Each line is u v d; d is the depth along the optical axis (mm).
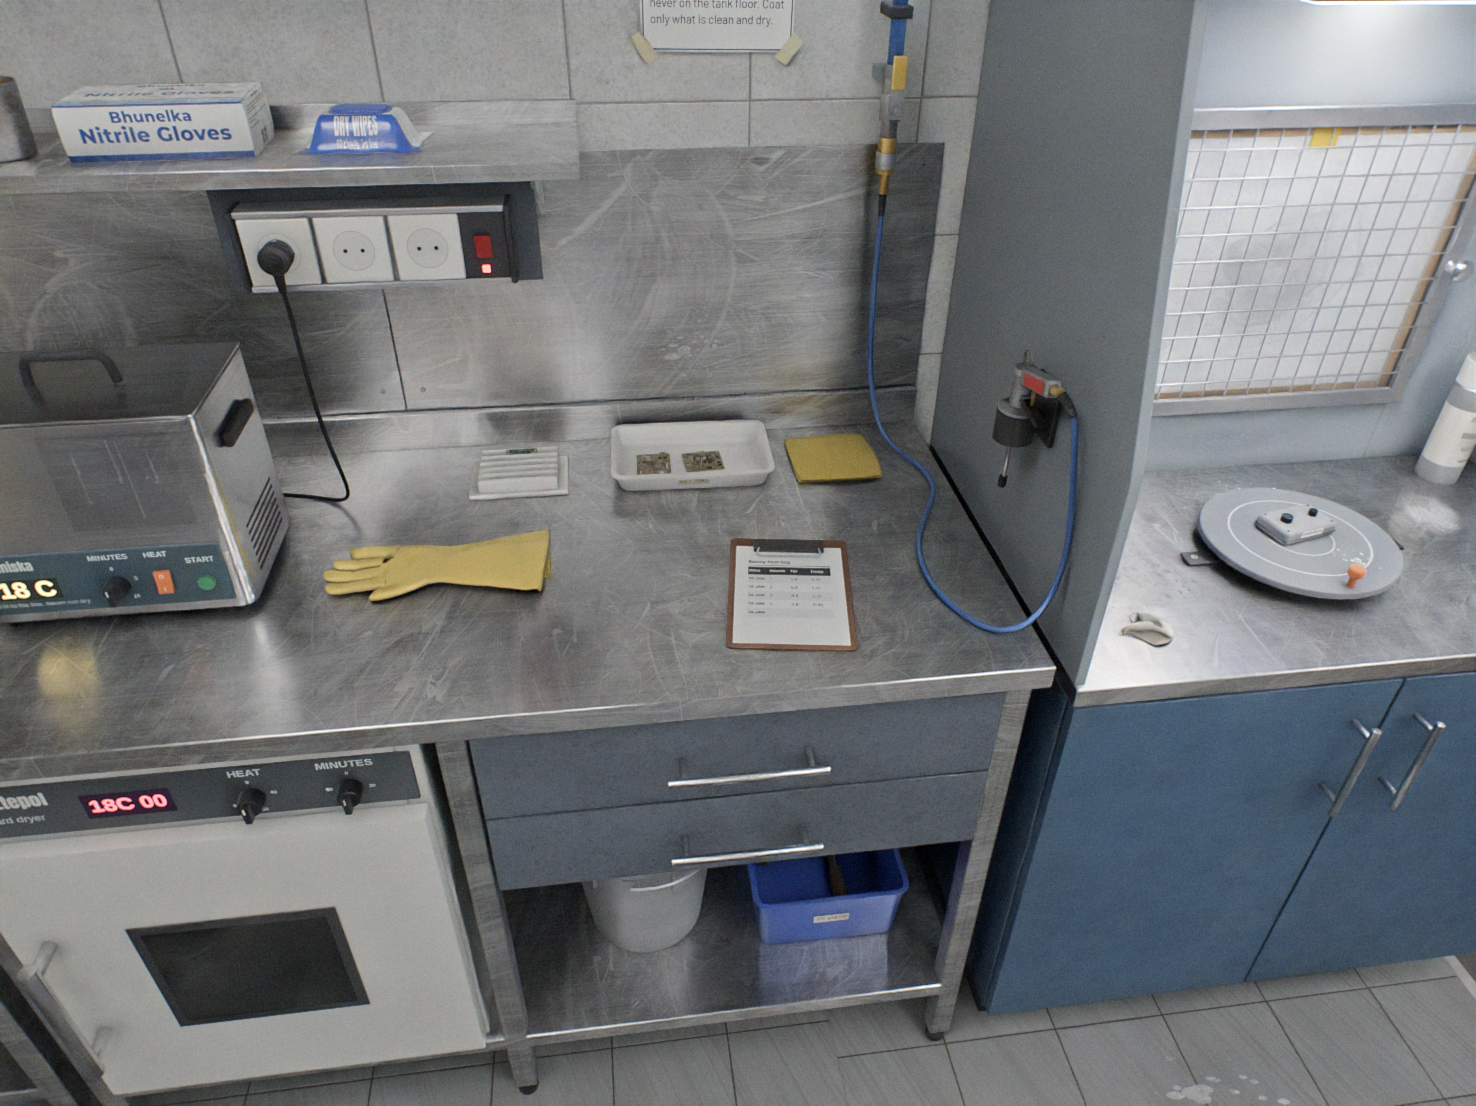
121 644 1252
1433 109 1403
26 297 1447
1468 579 1477
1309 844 1545
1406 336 1648
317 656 1237
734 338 1633
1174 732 1347
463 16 1327
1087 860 1489
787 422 1721
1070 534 1240
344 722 1146
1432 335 1635
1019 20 1306
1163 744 1358
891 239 1573
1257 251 1516
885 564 1407
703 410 1685
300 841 1238
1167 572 1483
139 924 1285
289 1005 1421
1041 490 1340
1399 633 1374
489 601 1330
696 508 1519
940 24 1412
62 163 1207
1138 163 1045
